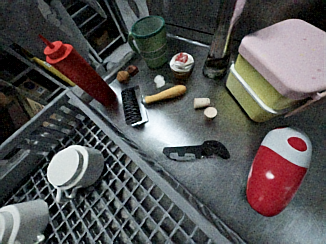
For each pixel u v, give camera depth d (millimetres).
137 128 302
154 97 301
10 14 255
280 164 174
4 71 1250
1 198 275
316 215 181
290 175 166
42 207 241
